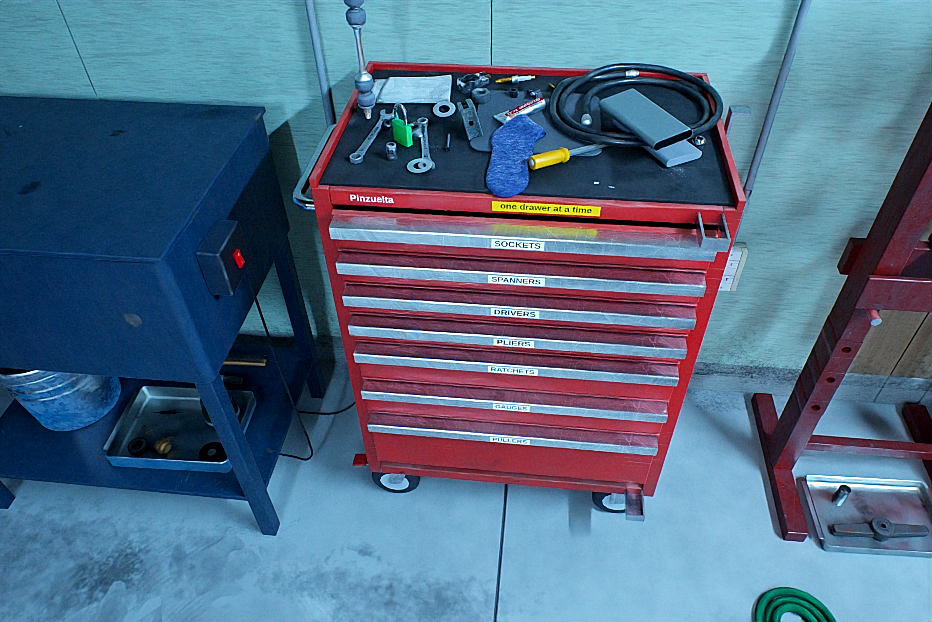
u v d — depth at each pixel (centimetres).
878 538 167.7
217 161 128.3
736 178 107.9
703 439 191.3
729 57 135.9
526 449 150.5
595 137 115.5
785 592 158.4
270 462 167.1
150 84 154.1
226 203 129.9
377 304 119.9
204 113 141.9
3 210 117.8
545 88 133.7
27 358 130.2
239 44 145.2
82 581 164.1
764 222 161.3
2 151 132.0
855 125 142.6
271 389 183.8
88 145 133.2
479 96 127.9
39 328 123.5
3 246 110.5
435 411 144.7
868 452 174.3
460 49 140.7
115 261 109.7
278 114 155.8
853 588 160.4
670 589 160.8
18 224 114.8
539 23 135.4
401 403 144.1
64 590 162.5
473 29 137.6
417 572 164.6
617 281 110.3
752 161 148.7
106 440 172.5
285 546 169.9
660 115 112.8
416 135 119.1
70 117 141.5
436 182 110.4
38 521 175.8
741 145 148.5
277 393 182.8
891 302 134.6
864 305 135.9
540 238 106.4
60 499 180.3
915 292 132.3
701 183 109.1
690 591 160.4
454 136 120.8
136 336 122.1
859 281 138.2
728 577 162.7
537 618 156.4
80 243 110.8
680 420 196.1
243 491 158.3
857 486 179.6
